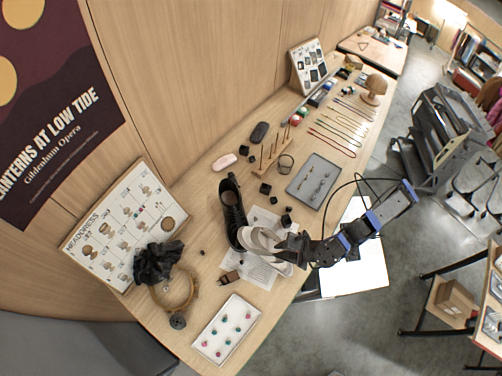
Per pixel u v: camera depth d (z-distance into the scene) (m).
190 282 0.784
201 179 0.997
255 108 1.236
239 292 0.774
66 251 0.549
